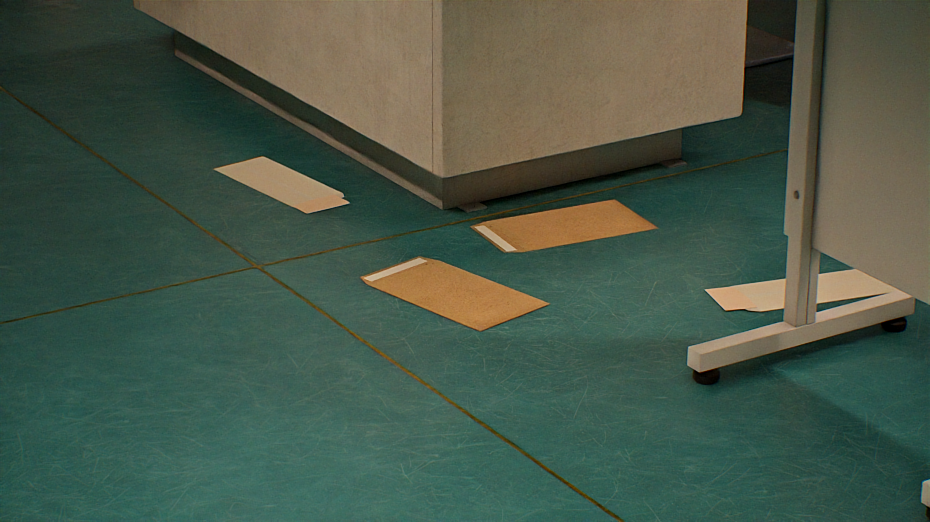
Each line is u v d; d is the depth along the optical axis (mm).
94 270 3643
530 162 3963
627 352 3361
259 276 3623
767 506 2924
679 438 3102
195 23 4474
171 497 2940
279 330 3429
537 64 3803
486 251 3724
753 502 2934
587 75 3866
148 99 4446
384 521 2883
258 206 3910
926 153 3036
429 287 3578
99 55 4711
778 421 3151
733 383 3264
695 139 4241
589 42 3846
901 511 2913
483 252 3720
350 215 3872
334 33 3993
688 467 3023
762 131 4285
